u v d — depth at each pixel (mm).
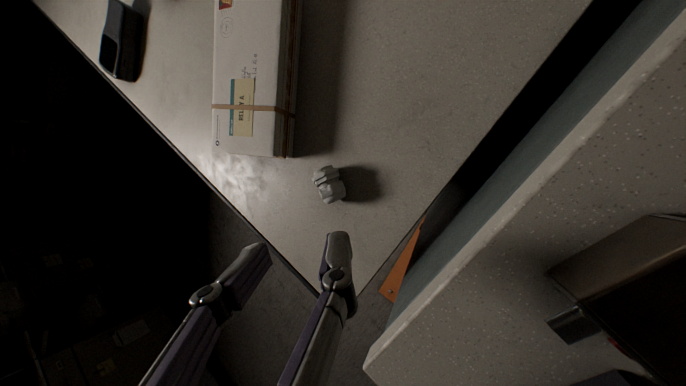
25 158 2308
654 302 75
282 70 263
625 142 95
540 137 160
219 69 284
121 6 439
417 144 235
